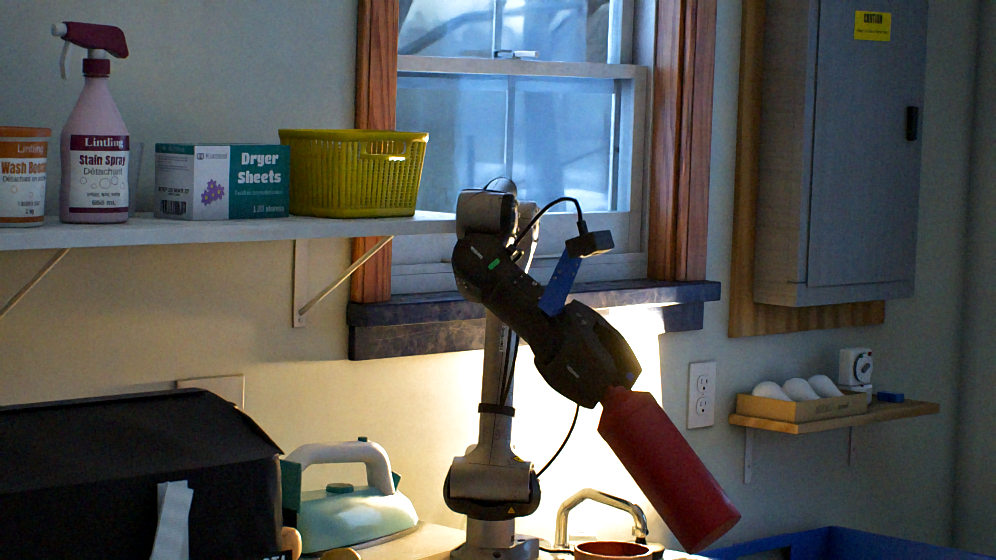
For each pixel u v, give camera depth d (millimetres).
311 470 3241
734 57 3862
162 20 2981
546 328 2694
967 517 4466
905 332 4312
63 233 2584
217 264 3084
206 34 3036
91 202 2714
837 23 3878
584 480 3674
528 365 3554
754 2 3869
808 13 3828
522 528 3576
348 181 2961
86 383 2943
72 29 2693
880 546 4061
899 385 4313
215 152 2860
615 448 2643
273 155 2939
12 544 2116
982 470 4437
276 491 2369
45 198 2872
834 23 3872
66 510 2159
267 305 3155
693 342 3848
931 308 4370
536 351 2705
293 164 3004
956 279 4425
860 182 3968
